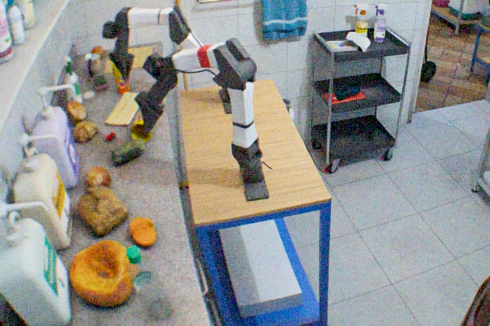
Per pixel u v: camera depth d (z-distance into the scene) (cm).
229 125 158.0
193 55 114.9
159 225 107.9
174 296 88.7
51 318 66.3
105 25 143.4
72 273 80.2
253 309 160.1
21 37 84.5
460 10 512.5
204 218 115.3
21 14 90.3
